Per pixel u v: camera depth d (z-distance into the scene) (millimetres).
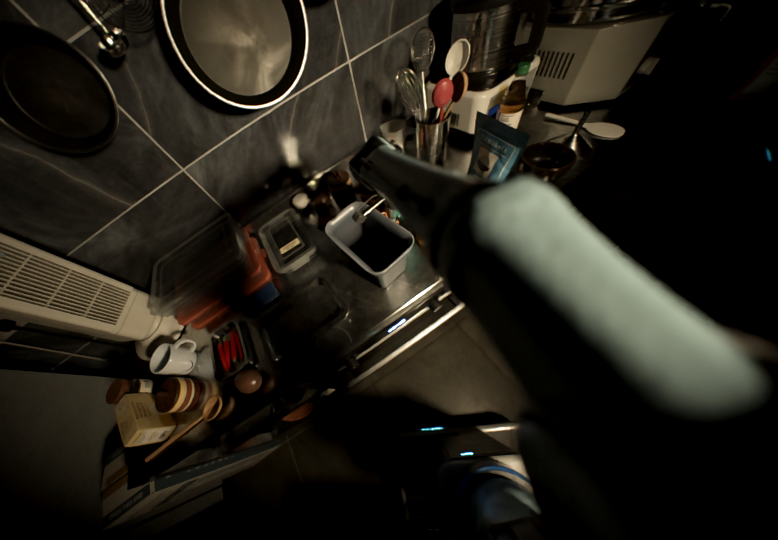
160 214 668
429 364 1165
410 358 1212
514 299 99
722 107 490
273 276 727
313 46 565
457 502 456
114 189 567
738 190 546
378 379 1212
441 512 718
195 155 610
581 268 87
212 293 692
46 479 645
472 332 1171
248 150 670
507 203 110
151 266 768
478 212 116
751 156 500
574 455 67
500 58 571
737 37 512
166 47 443
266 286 696
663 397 60
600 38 519
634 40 502
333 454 1096
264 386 546
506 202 111
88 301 543
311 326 588
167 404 527
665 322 69
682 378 60
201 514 1136
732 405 54
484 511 383
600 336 75
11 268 426
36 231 538
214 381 600
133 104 478
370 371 682
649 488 50
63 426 756
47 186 494
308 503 1021
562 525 70
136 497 587
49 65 348
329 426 1170
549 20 583
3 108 338
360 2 543
